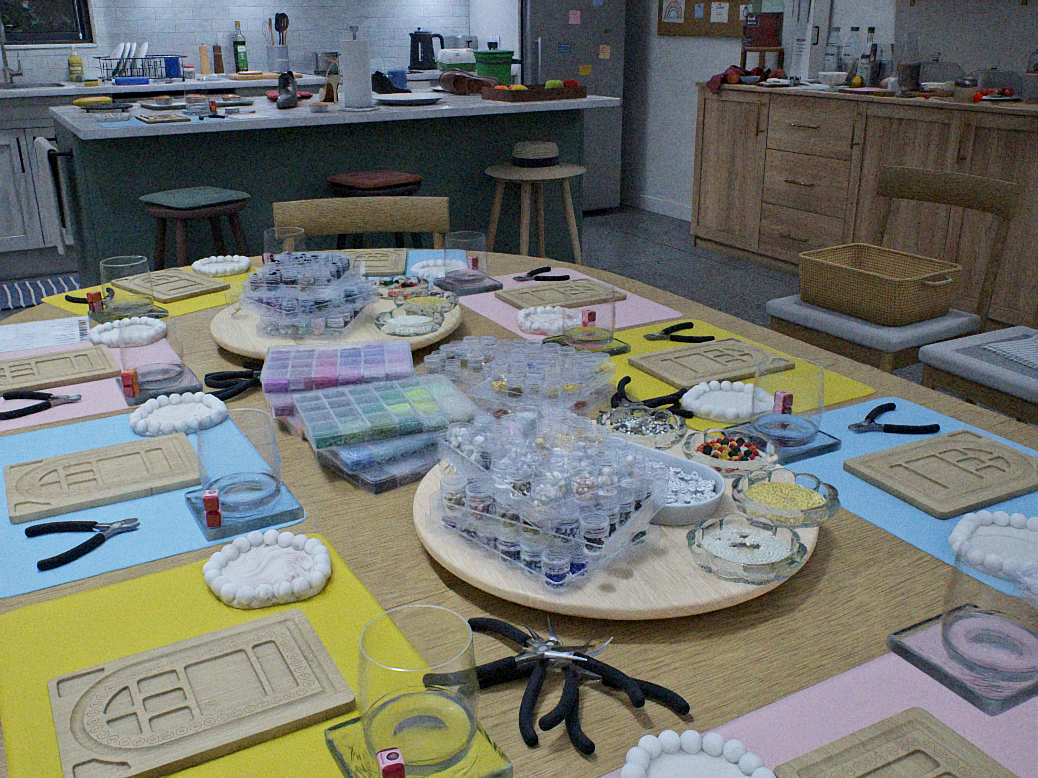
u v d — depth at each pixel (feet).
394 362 4.281
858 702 2.419
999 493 3.378
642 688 2.436
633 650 2.630
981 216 12.830
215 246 11.391
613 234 19.148
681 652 2.620
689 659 2.591
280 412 3.976
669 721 2.366
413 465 3.581
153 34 17.778
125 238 11.239
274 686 2.461
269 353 4.616
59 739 2.274
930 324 8.537
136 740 2.269
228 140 11.460
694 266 16.699
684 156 20.066
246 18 18.459
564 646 2.484
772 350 4.918
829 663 2.570
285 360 4.268
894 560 3.045
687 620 2.757
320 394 4.151
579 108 12.614
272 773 2.212
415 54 19.502
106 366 4.718
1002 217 8.665
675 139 20.217
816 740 2.295
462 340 5.127
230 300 5.874
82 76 16.768
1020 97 13.039
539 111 13.311
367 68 11.410
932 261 8.903
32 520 3.327
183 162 11.293
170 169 11.247
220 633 2.658
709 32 18.703
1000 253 8.720
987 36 13.860
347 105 11.526
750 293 15.079
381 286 5.531
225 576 2.945
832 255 9.402
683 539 2.943
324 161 12.087
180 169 11.300
